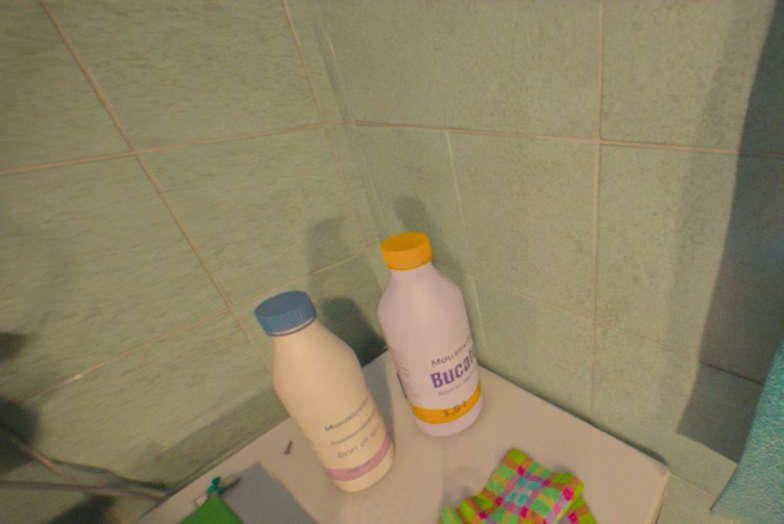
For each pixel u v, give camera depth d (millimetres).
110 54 350
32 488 353
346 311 623
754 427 251
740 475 279
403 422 512
